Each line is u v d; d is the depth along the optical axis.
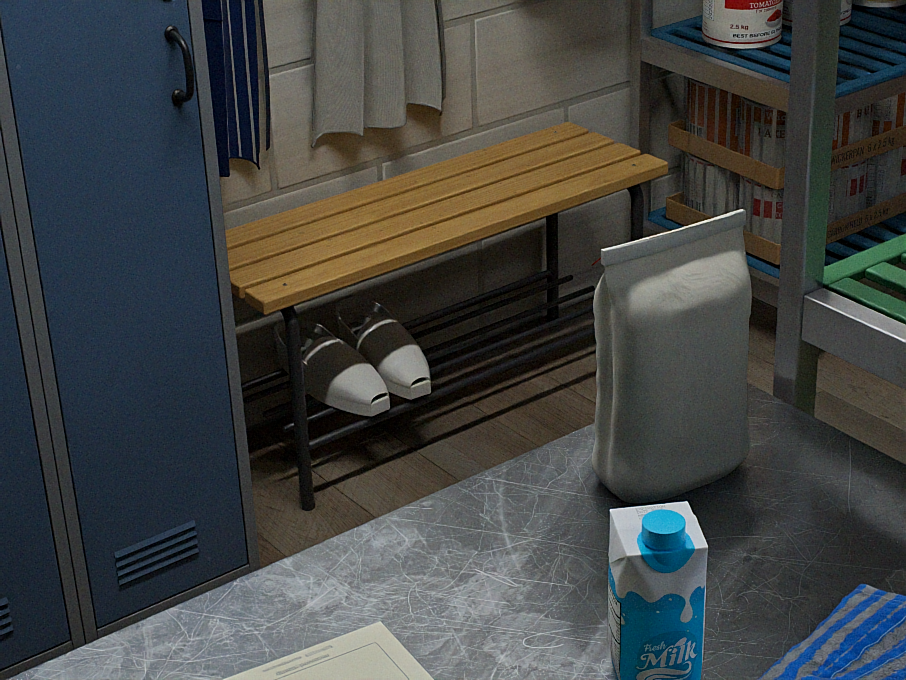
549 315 3.642
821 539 1.445
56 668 1.332
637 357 1.428
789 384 1.665
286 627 1.367
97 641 1.360
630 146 3.647
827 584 1.391
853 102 3.250
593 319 3.675
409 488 3.130
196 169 2.496
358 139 3.238
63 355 2.472
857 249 3.927
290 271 2.951
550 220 3.541
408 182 3.258
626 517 1.243
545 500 1.512
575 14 3.451
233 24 2.965
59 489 2.553
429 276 3.463
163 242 2.506
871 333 1.561
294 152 3.162
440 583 1.411
